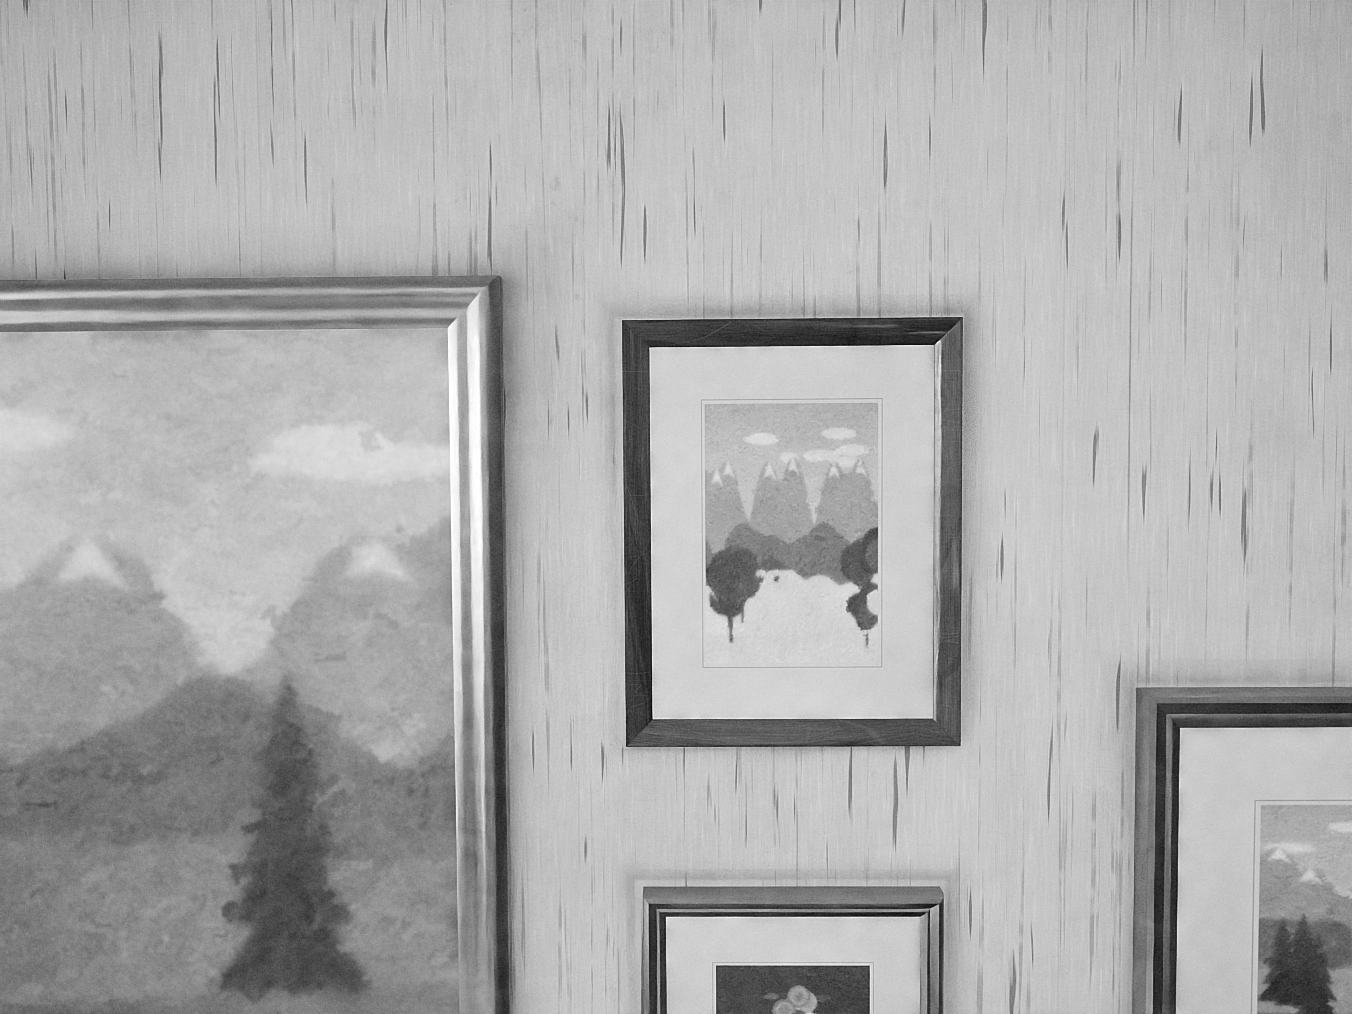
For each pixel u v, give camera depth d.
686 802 0.829
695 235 0.810
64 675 0.819
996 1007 0.833
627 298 0.813
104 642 0.818
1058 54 0.800
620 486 0.819
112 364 0.808
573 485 0.820
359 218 0.814
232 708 0.818
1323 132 0.799
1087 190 0.804
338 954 0.826
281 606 0.814
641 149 0.808
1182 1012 0.817
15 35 0.812
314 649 0.815
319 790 0.820
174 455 0.810
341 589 0.813
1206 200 0.803
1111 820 0.825
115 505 0.813
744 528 0.806
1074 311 0.808
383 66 0.808
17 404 0.810
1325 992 0.814
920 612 0.807
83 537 0.814
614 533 0.821
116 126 0.813
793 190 0.807
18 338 0.808
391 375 0.805
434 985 0.826
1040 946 0.830
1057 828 0.826
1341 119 0.799
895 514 0.804
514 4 0.805
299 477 0.809
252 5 0.808
